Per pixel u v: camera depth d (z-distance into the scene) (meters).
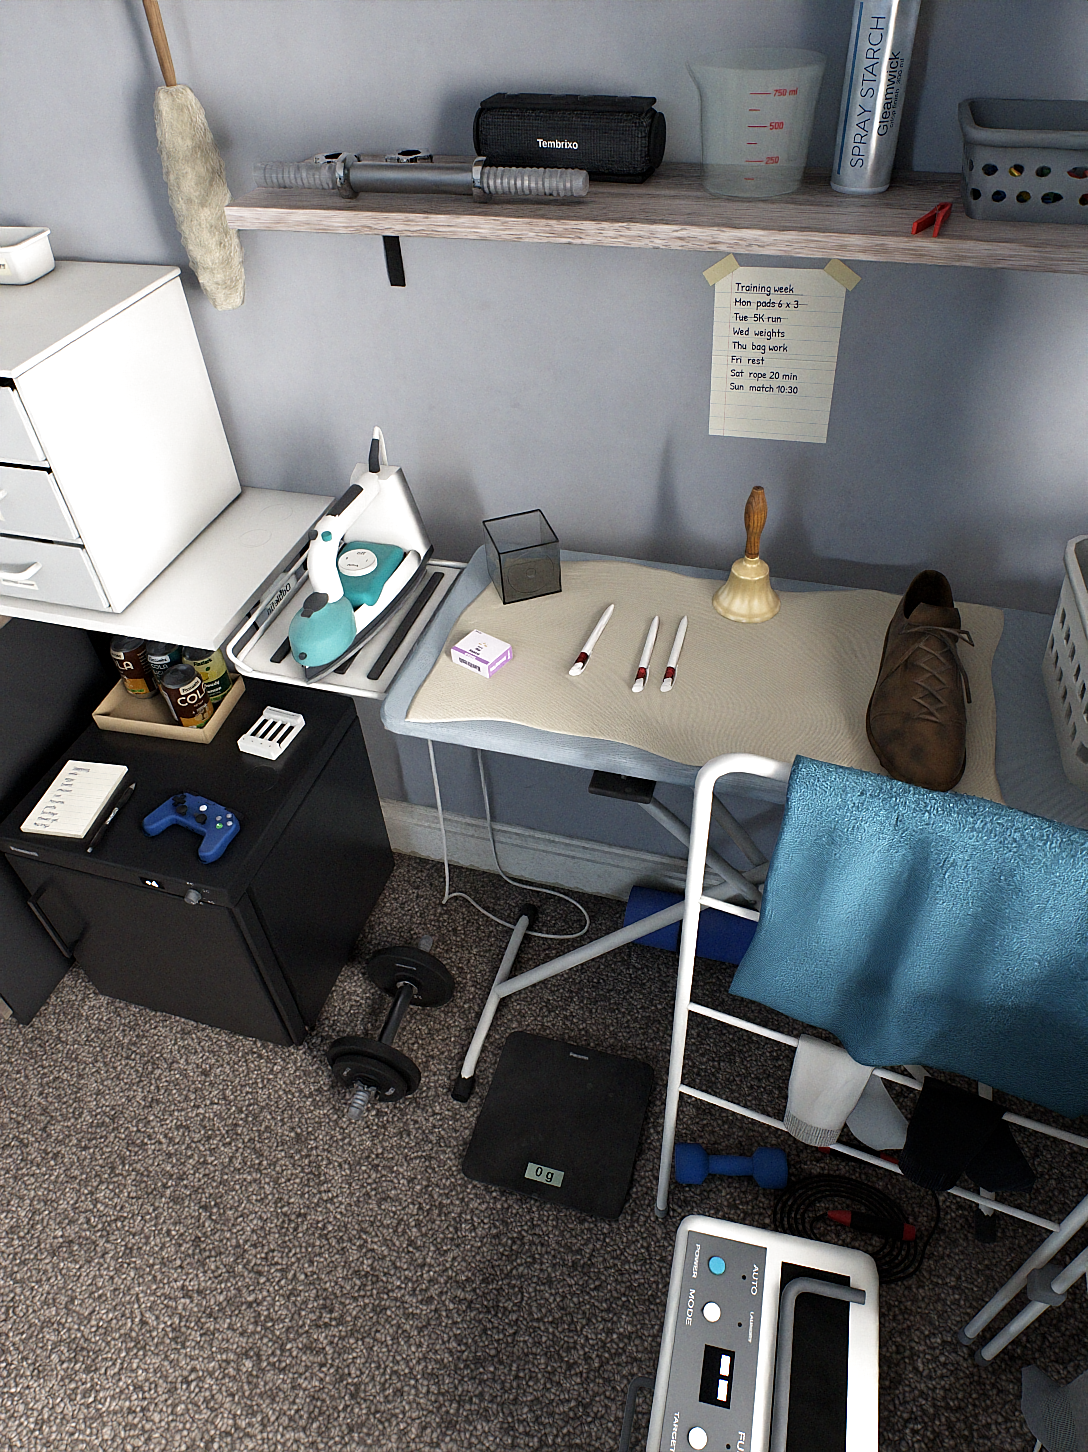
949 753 0.913
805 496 1.260
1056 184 0.815
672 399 1.222
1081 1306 1.387
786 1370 0.919
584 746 1.009
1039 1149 1.555
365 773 1.790
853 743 0.995
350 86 1.078
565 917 1.928
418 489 1.431
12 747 1.651
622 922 1.914
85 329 1.128
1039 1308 1.155
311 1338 1.403
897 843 0.769
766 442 1.225
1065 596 0.988
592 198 0.945
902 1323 1.384
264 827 1.475
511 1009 1.784
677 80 0.984
